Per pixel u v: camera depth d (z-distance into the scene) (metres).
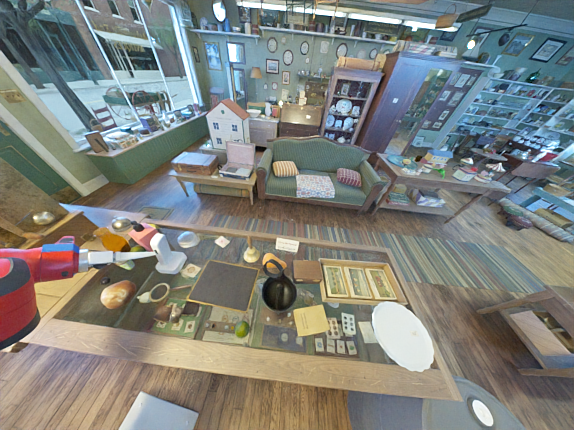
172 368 1.083
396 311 0.546
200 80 4.666
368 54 4.139
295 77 4.634
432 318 1.457
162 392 0.999
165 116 3.244
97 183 2.411
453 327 1.413
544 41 3.619
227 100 2.031
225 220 2.152
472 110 4.735
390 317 0.530
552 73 3.982
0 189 0.502
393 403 0.681
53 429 0.852
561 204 2.523
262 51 4.296
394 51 2.597
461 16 3.068
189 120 3.798
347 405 1.024
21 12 2.611
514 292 1.713
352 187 2.213
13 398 0.913
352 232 2.185
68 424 0.870
